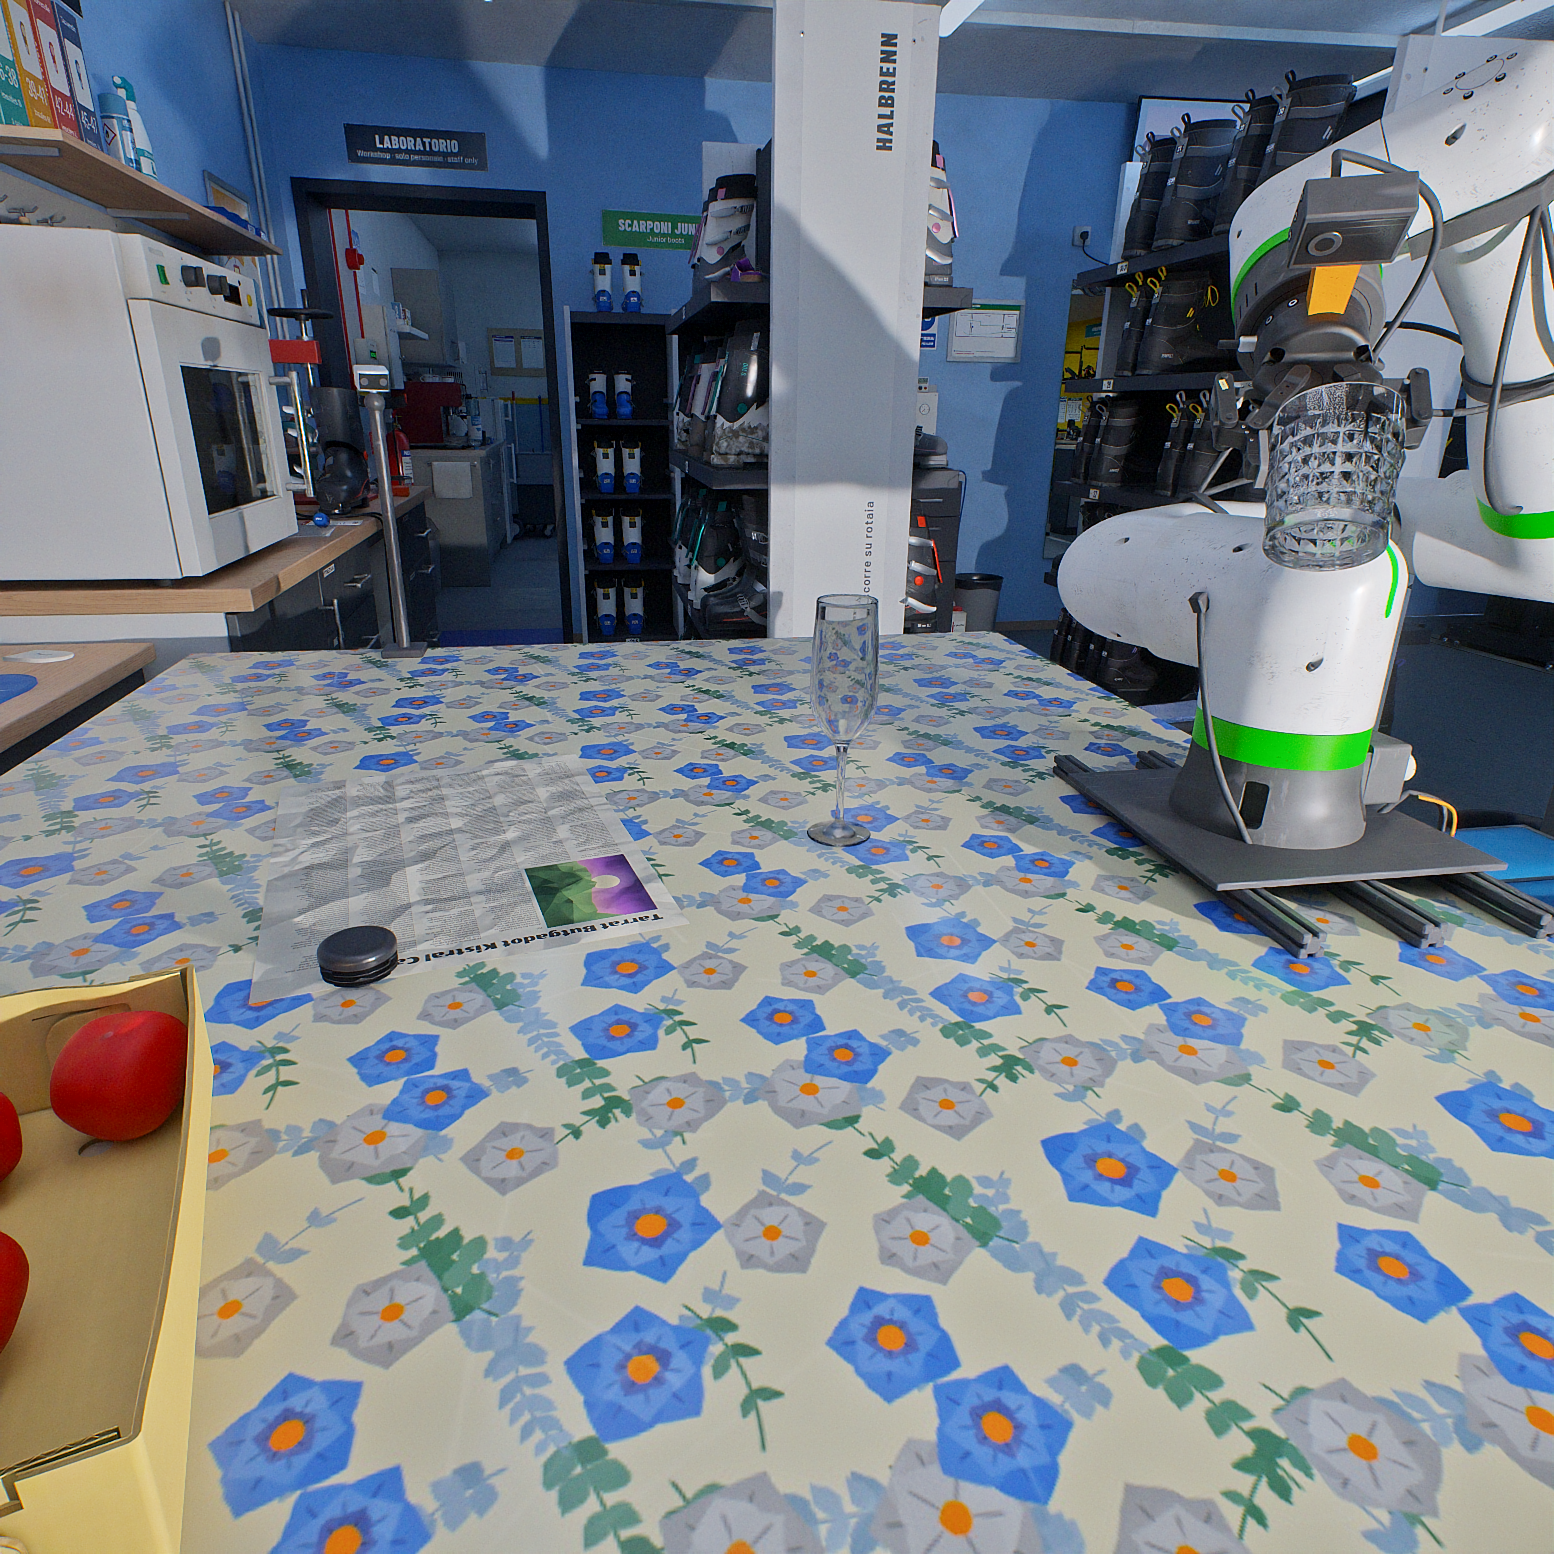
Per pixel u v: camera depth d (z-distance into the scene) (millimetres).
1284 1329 431
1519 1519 362
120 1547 323
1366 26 4059
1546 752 3814
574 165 4680
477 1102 562
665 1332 425
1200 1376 410
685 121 4700
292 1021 635
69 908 774
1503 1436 390
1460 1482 374
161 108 3236
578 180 4703
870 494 2649
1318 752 816
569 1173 511
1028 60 4406
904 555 2722
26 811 954
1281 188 820
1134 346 3533
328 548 2298
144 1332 422
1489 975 702
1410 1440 388
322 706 1290
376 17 4016
